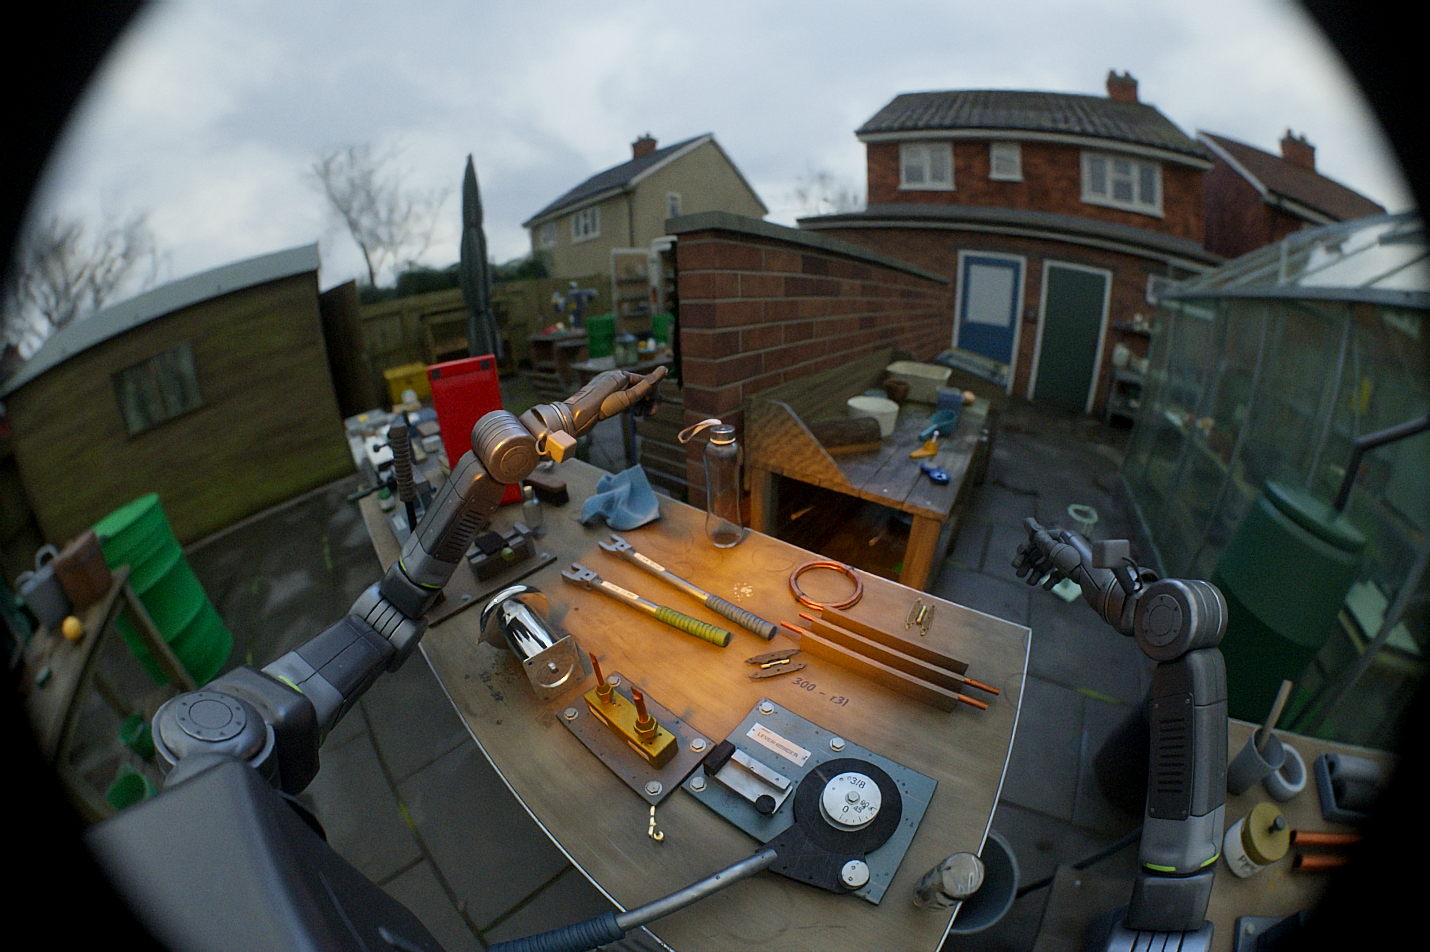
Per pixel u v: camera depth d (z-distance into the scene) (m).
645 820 0.322
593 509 0.830
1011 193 6.397
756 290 1.093
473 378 0.785
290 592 1.638
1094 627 1.421
